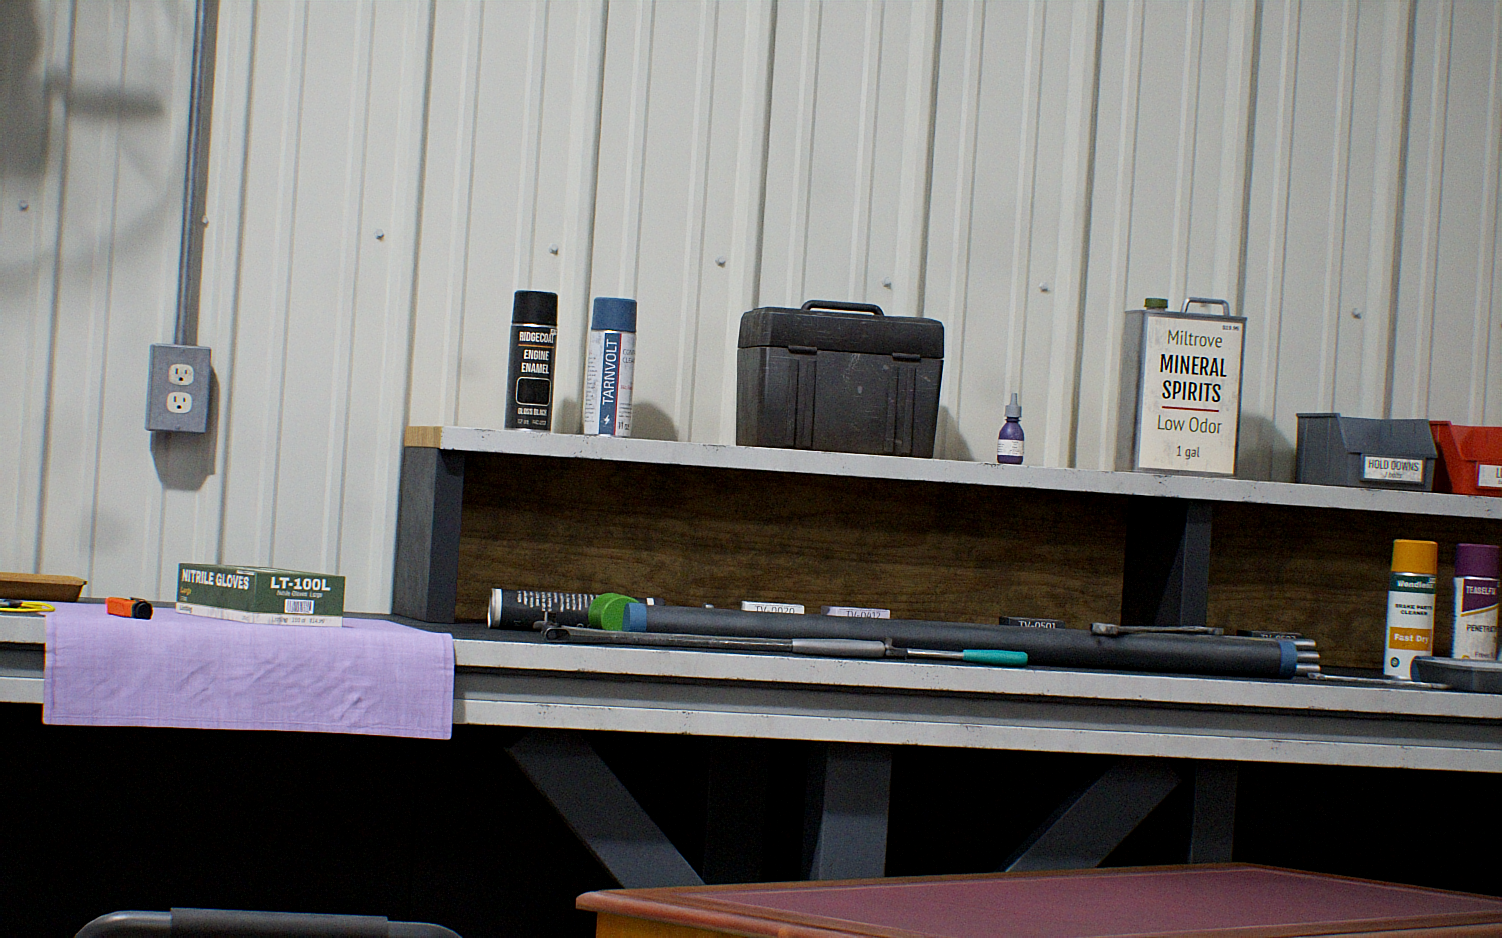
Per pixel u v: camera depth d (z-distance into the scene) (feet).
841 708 16.479
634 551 18.669
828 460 17.999
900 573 19.023
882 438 18.231
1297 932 13.865
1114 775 17.044
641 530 18.677
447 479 17.613
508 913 18.528
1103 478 18.357
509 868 18.526
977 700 16.638
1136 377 18.783
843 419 18.190
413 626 17.058
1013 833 19.193
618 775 18.662
